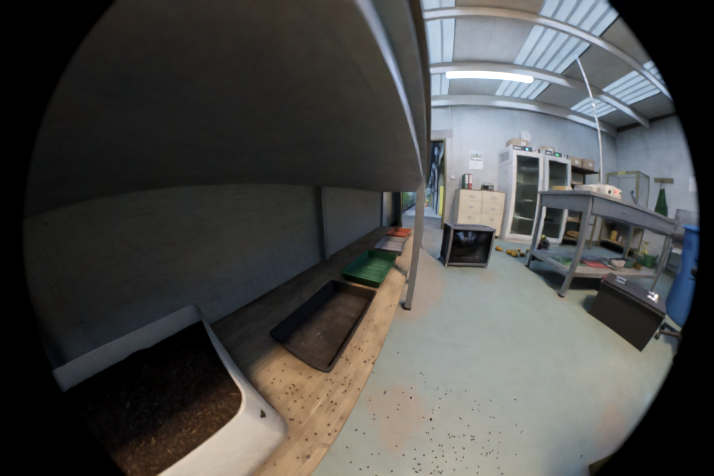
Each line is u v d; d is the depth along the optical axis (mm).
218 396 101
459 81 1648
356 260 904
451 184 2722
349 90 84
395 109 108
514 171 1642
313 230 947
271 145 176
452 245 1251
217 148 138
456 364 422
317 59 52
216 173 253
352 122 137
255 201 564
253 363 274
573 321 313
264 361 290
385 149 231
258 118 103
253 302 534
